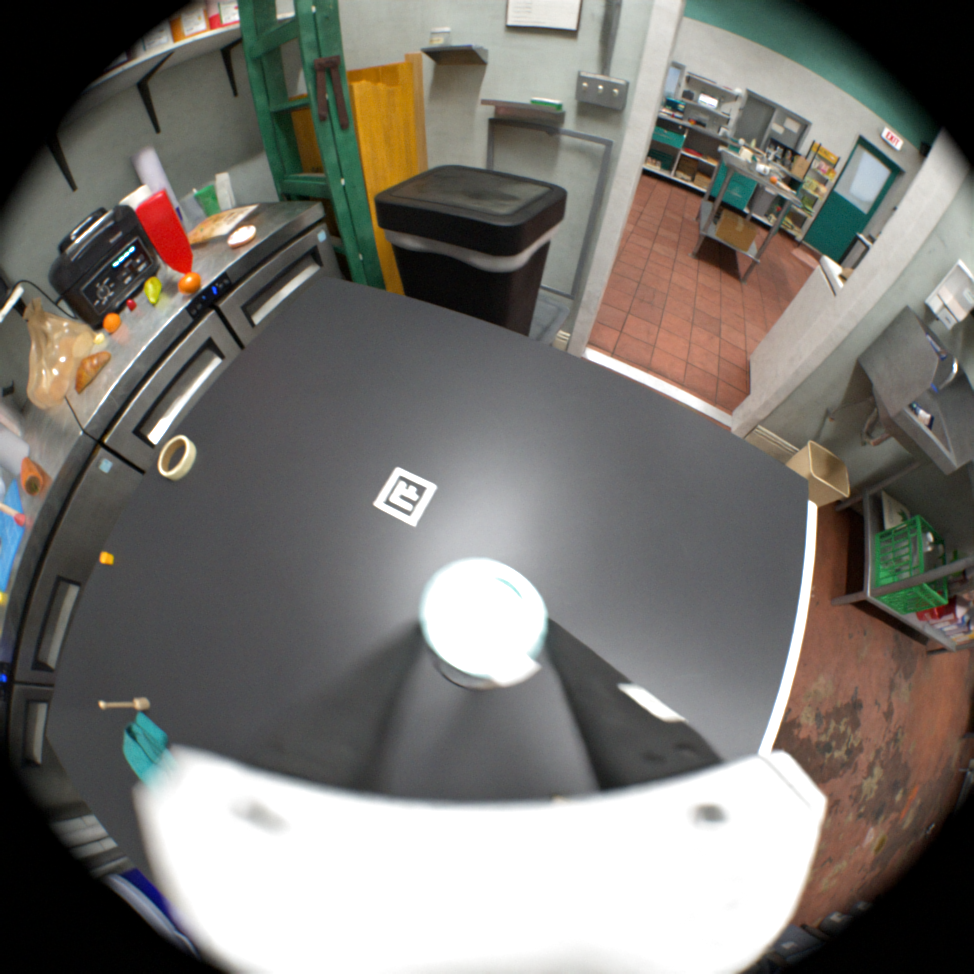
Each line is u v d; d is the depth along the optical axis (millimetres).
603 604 478
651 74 494
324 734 66
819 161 1952
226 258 664
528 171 957
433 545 504
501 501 537
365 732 72
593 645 453
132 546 455
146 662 373
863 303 689
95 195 416
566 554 507
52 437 418
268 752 55
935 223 295
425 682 423
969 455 480
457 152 966
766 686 418
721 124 2439
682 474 573
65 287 384
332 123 595
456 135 901
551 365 658
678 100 2329
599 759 68
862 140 1402
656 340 1784
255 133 860
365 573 481
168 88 353
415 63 626
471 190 639
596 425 605
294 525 503
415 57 604
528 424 598
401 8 431
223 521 495
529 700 419
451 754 382
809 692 1011
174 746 320
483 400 615
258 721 371
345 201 830
